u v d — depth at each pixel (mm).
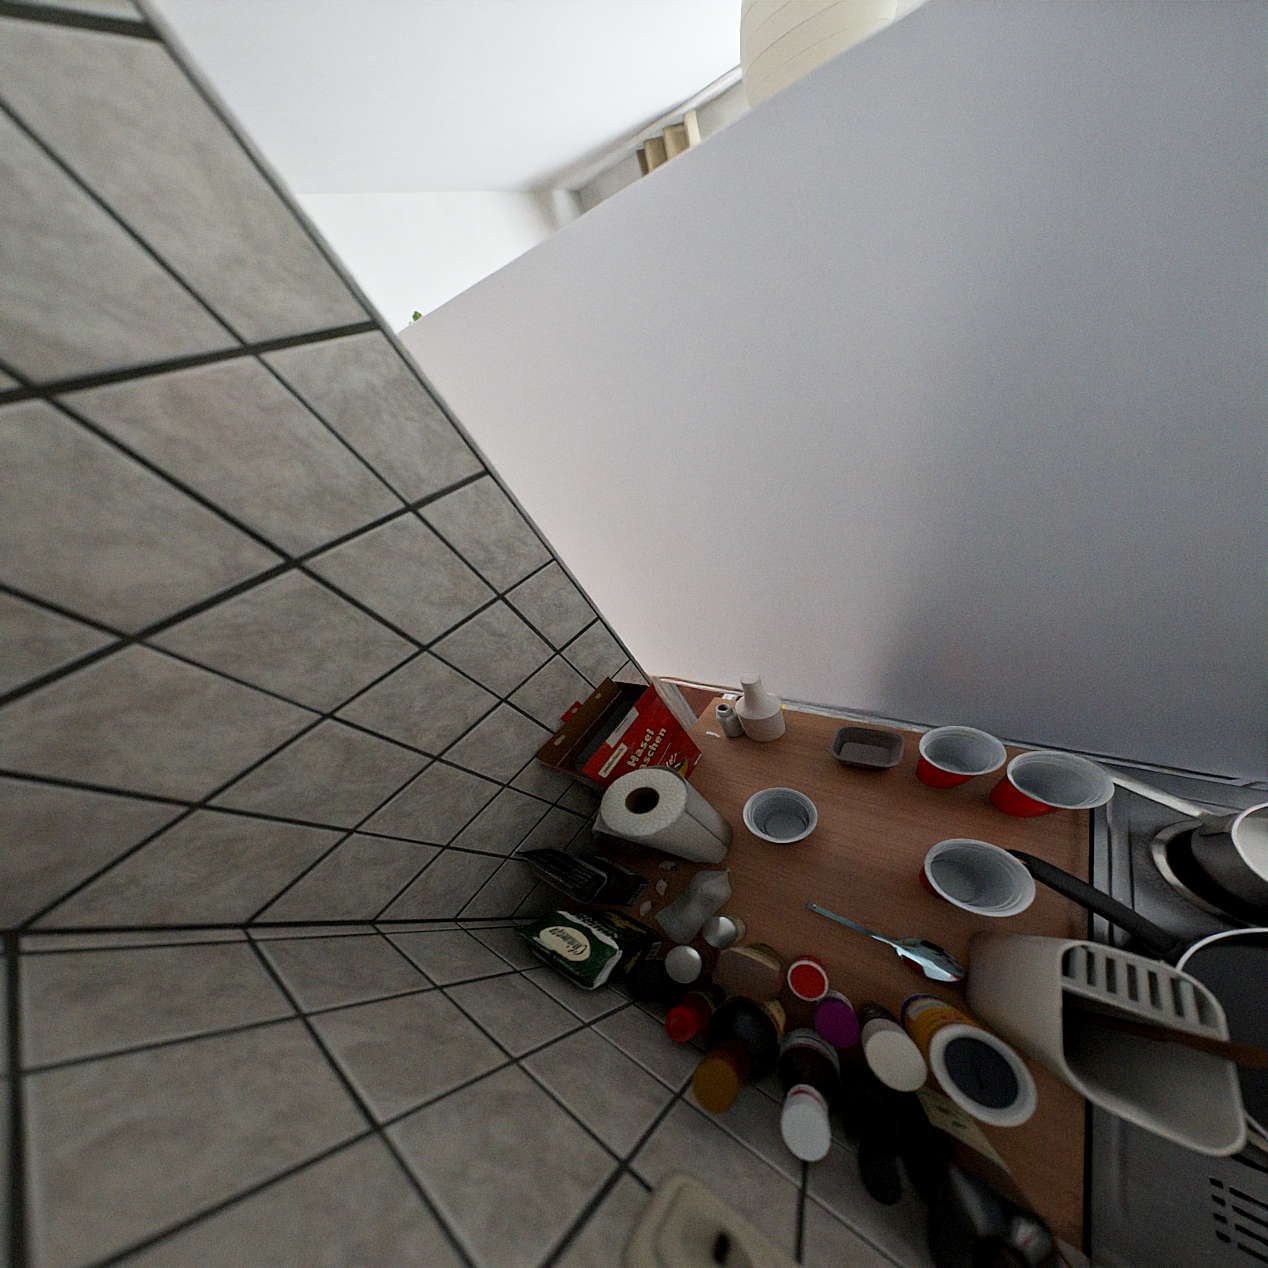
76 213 157
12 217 148
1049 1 181
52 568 176
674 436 444
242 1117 159
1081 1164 321
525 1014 313
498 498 331
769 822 593
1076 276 245
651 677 1177
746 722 643
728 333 339
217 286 188
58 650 184
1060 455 326
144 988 199
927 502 401
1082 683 536
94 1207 119
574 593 432
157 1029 180
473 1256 145
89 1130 136
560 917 438
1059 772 474
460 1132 190
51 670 184
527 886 526
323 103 1295
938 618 532
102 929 222
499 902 490
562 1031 311
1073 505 355
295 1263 124
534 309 382
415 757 342
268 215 194
